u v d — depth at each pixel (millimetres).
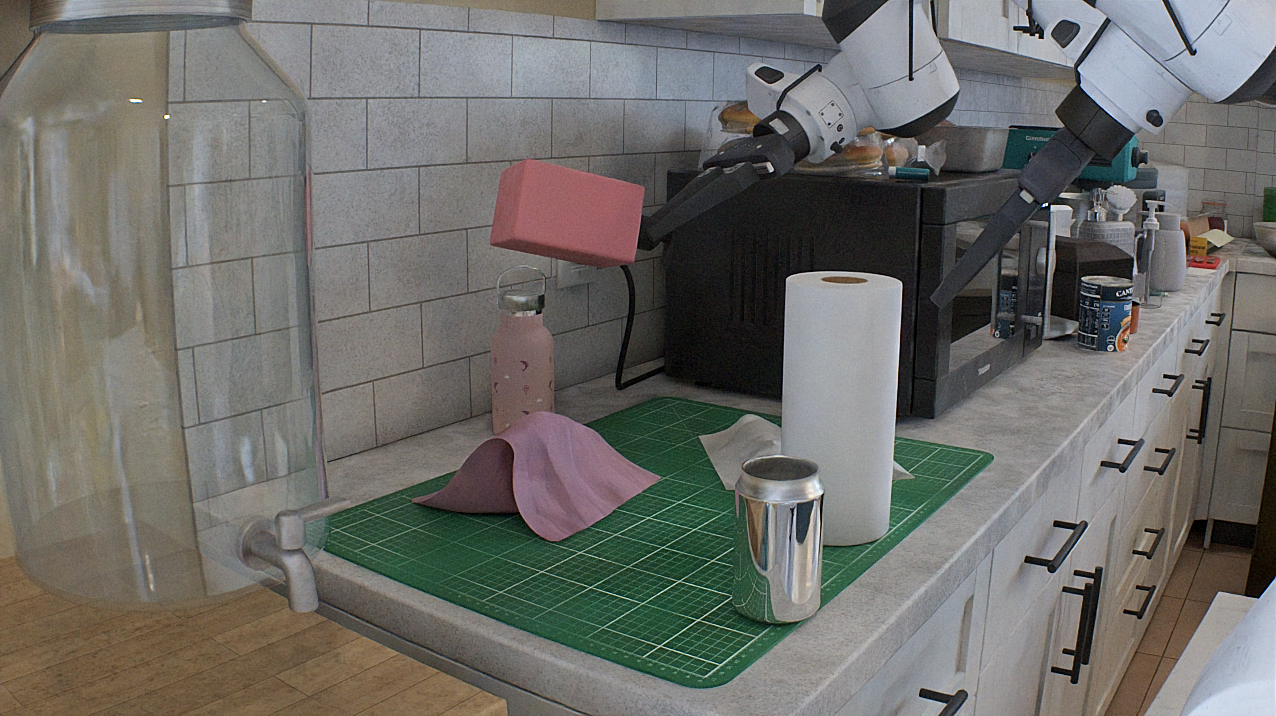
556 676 724
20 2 745
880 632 781
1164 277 2330
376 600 816
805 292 910
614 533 949
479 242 1276
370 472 1081
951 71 1124
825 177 1335
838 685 722
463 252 1254
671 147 1603
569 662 720
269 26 980
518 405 1197
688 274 1436
